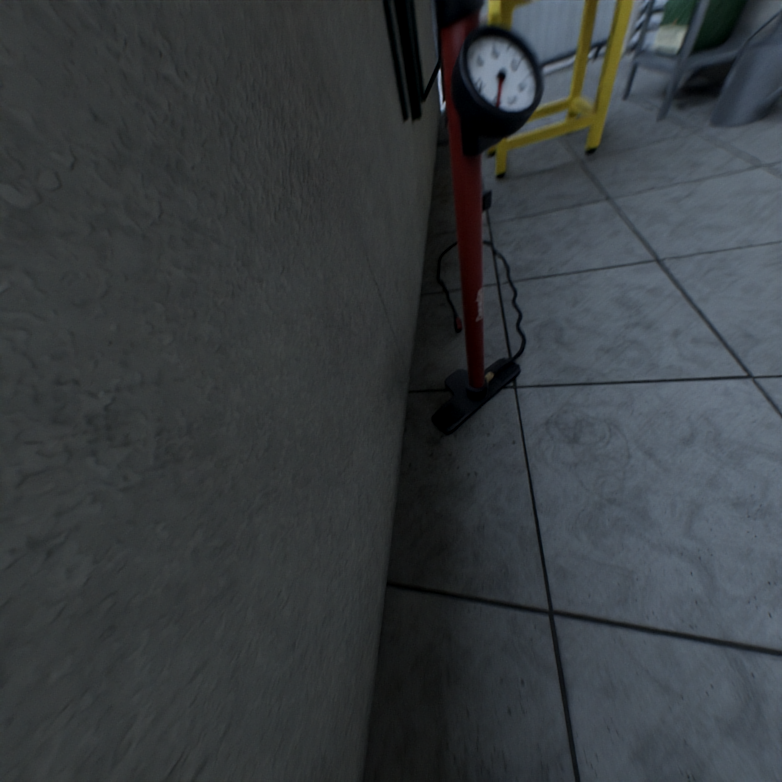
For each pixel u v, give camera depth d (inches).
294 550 9.78
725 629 13.82
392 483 21.11
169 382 6.07
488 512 19.75
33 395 4.19
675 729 12.51
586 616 15.44
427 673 15.74
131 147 5.60
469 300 17.05
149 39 6.04
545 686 14.30
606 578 16.08
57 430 4.41
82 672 4.54
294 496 9.93
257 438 8.41
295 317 10.54
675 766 11.97
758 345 21.59
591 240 34.63
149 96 5.98
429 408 26.32
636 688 13.47
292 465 9.92
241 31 8.65
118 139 5.40
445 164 66.25
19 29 4.25
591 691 13.78
